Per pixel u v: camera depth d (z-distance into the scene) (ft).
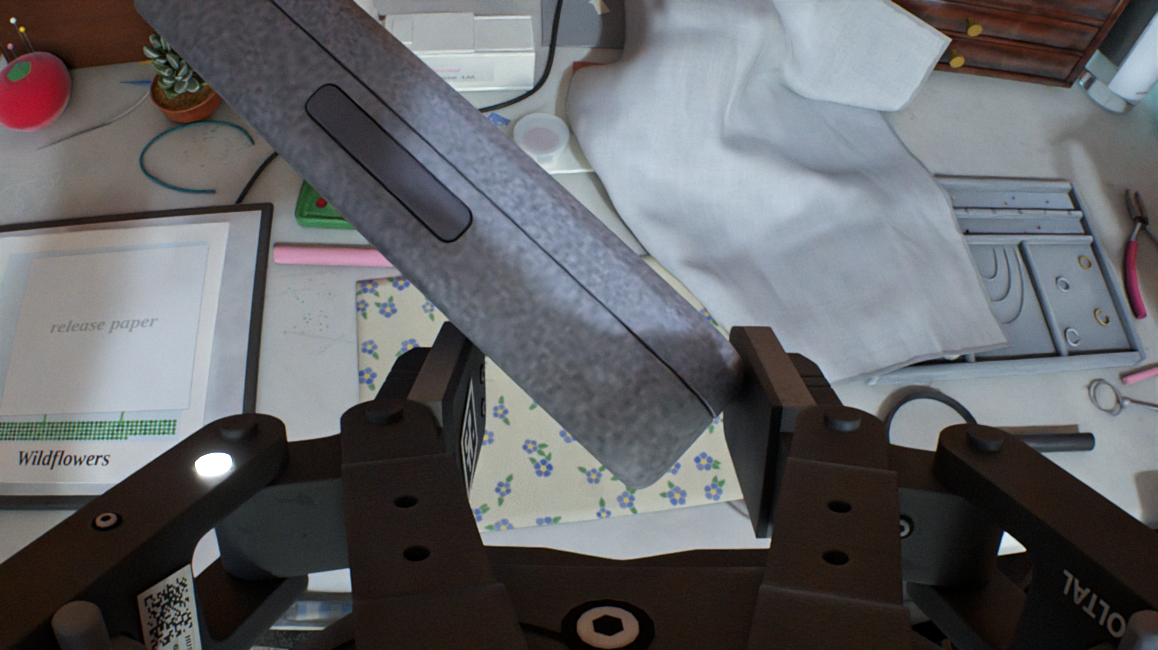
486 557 0.236
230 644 0.311
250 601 0.333
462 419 0.414
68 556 0.250
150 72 1.892
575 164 1.811
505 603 0.204
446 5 2.050
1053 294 1.736
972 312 1.676
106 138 1.786
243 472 0.314
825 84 1.904
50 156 1.754
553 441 1.510
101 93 1.854
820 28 1.865
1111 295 1.748
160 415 1.452
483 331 0.413
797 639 0.190
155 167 1.753
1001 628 0.313
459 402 0.404
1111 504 0.283
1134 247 1.813
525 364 0.410
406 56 0.429
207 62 0.427
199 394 1.479
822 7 1.830
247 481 0.317
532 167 0.423
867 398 1.599
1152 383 1.663
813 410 0.368
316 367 1.551
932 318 1.624
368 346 1.575
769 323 1.608
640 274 0.415
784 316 1.637
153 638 0.266
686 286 1.659
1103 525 0.270
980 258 1.766
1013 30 1.896
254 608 0.328
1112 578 0.242
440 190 0.417
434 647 0.188
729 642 0.230
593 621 0.236
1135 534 0.263
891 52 1.845
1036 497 0.292
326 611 3.009
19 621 0.216
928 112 1.996
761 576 0.259
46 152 1.759
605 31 2.029
